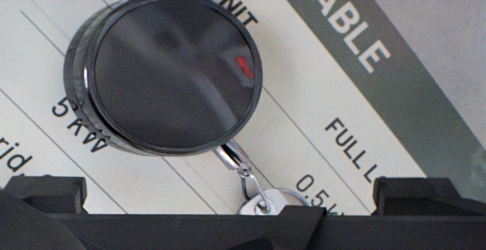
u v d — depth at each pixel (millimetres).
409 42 287
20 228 62
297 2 267
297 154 275
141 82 235
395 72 286
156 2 234
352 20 276
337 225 167
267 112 268
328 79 276
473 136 304
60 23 237
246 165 256
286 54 268
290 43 268
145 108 236
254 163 269
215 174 264
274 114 269
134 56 233
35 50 235
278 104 269
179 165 258
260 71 248
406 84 289
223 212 267
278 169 273
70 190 213
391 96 287
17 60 234
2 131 235
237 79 246
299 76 271
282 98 270
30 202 210
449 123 299
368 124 285
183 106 240
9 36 232
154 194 256
